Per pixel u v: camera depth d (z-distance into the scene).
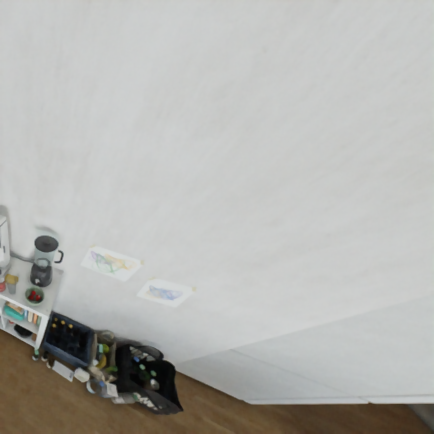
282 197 0.492
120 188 0.674
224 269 0.690
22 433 1.169
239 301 0.747
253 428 1.180
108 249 0.888
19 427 1.191
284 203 0.498
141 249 0.802
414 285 0.485
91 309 1.325
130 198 0.680
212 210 0.585
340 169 0.419
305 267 0.569
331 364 0.786
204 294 0.802
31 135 0.699
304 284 0.601
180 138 0.510
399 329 0.596
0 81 0.627
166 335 1.116
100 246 0.899
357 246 0.487
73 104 0.573
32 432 1.172
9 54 0.566
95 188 0.718
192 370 1.310
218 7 0.360
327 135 0.397
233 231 0.596
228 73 0.404
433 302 0.519
